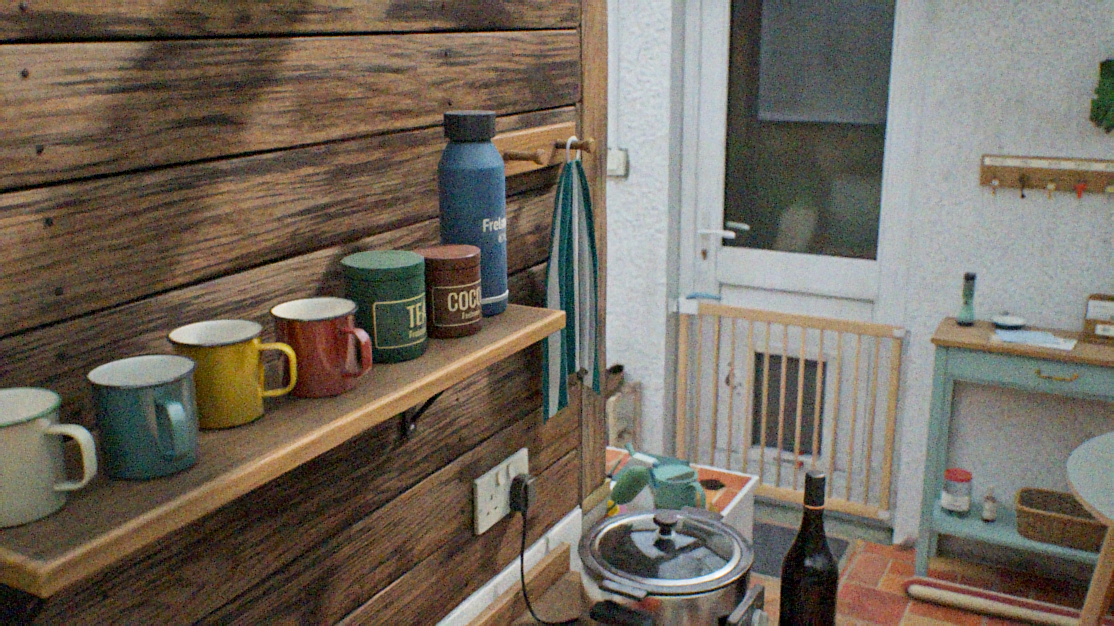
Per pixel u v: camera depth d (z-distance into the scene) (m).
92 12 0.915
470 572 1.597
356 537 1.338
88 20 0.913
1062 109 3.224
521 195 1.593
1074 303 3.338
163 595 1.067
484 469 1.595
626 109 3.911
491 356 1.200
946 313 3.535
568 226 1.627
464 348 1.197
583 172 1.641
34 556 0.737
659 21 3.769
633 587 1.483
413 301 1.143
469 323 1.238
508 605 1.668
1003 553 3.636
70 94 0.906
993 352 3.239
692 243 4.042
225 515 1.130
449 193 1.282
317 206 1.199
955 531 3.436
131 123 0.964
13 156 0.868
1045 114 3.249
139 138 0.974
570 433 1.837
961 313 3.405
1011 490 3.572
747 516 2.864
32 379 0.909
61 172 0.908
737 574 1.514
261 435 0.950
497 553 1.663
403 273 1.125
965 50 3.314
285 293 1.170
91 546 0.753
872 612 3.373
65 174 0.912
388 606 1.418
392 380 1.092
